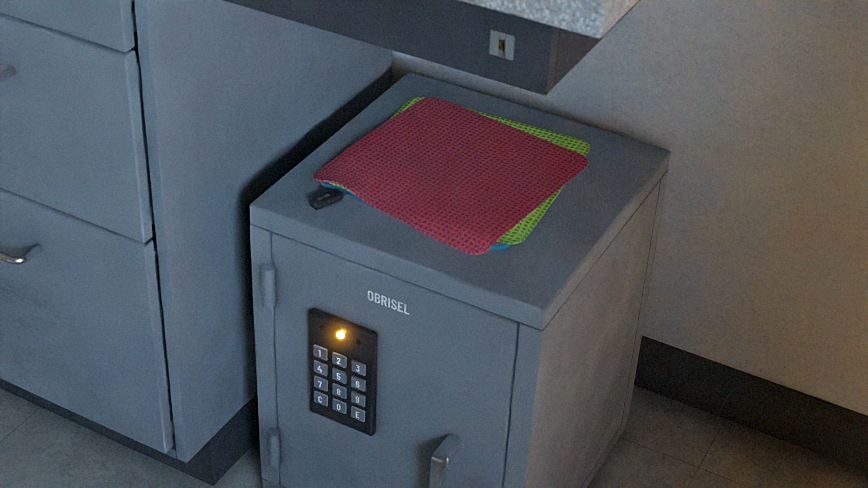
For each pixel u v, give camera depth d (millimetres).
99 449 2056
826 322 1984
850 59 1766
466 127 1855
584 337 1746
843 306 1956
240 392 1989
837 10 1742
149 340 1783
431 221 1676
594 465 2023
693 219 2007
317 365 1770
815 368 2033
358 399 1764
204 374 1880
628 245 1798
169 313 1764
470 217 1684
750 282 2013
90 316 1819
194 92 1646
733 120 1893
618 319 1874
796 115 1843
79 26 1552
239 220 1835
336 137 1839
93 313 1813
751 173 1921
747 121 1884
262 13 1725
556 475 1840
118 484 2000
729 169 1935
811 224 1915
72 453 2047
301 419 1868
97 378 1884
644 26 1887
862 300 1936
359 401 1766
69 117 1639
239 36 1695
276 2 1442
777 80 1831
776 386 2080
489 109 1914
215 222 1782
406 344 1694
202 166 1713
